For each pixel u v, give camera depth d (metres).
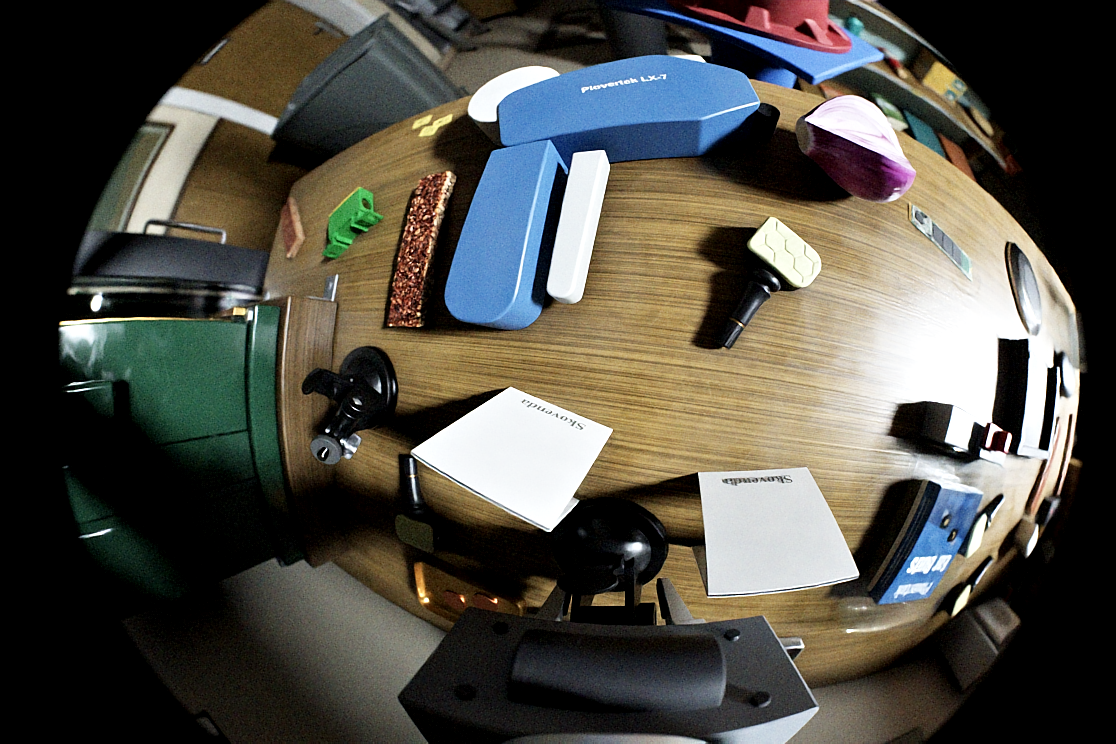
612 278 0.164
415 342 0.204
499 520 0.196
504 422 0.153
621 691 0.054
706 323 0.152
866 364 0.126
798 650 0.131
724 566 0.099
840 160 0.085
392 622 0.222
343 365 0.219
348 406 0.165
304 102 0.370
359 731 0.080
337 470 0.247
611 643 0.071
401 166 0.202
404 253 0.189
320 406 0.227
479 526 0.202
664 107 0.109
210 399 0.130
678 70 0.101
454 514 0.207
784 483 0.135
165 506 0.076
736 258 0.144
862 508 0.130
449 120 0.185
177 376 0.098
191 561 0.086
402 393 0.211
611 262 0.163
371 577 0.256
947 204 0.079
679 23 0.114
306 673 0.111
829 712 0.090
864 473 0.129
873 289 0.120
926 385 0.111
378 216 0.203
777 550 0.099
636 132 0.123
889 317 0.118
